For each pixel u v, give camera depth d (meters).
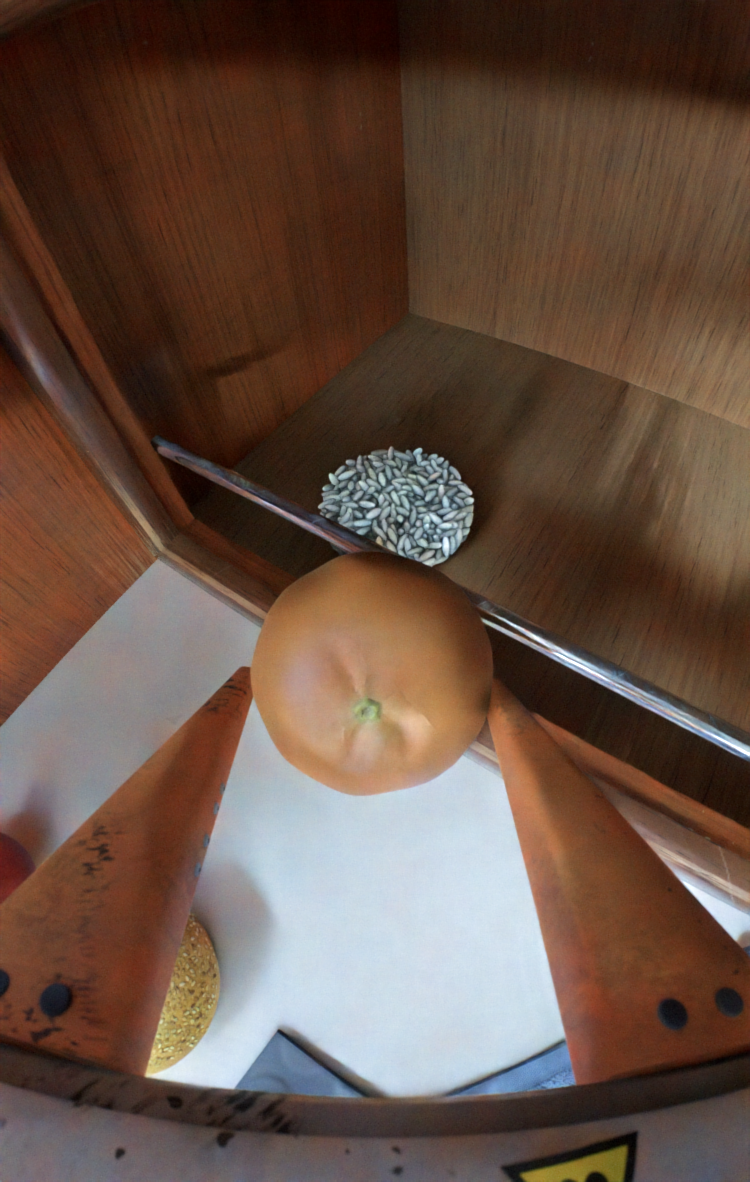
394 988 0.172
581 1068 0.056
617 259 0.283
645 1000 0.056
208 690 0.251
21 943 0.057
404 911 0.189
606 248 0.282
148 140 0.171
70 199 0.160
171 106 0.170
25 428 0.192
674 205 0.239
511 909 0.186
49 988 0.052
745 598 0.241
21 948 0.057
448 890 0.192
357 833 0.208
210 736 0.105
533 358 0.365
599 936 0.066
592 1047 0.055
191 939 0.169
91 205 0.168
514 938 0.179
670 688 0.219
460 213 0.318
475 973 0.173
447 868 0.197
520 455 0.308
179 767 0.095
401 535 0.258
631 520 0.275
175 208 0.199
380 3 0.216
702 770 0.197
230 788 0.222
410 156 0.303
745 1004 0.053
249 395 0.302
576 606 0.247
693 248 0.250
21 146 0.135
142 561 0.288
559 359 0.363
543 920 0.079
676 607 0.242
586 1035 0.057
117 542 0.265
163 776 0.093
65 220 0.163
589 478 0.294
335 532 0.177
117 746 0.236
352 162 0.271
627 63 0.195
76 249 0.173
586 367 0.356
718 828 0.157
